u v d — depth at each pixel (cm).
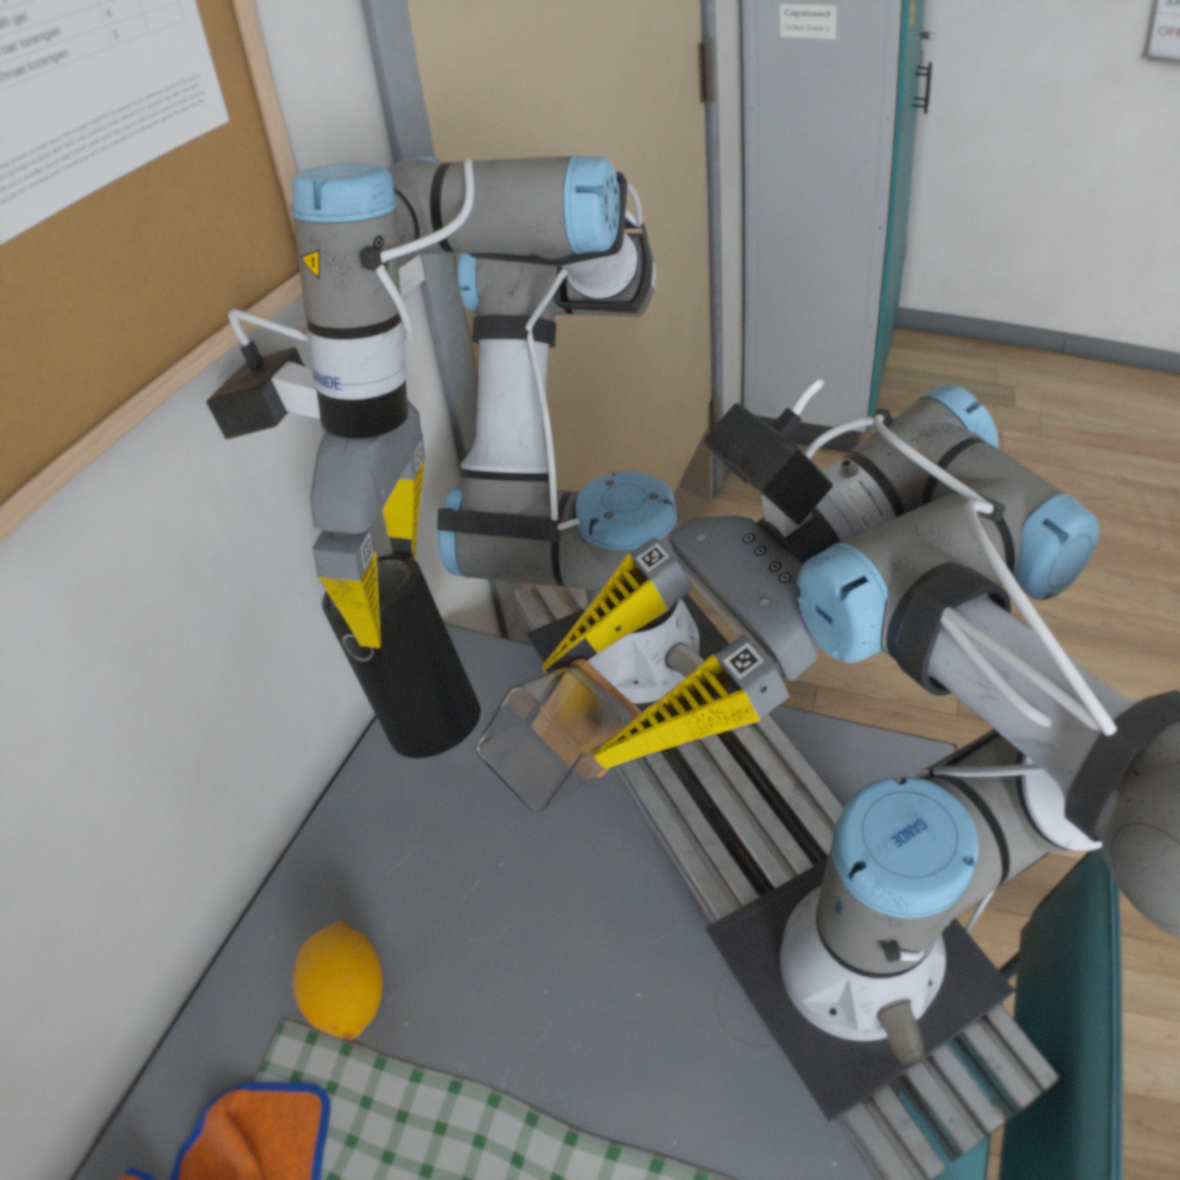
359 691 88.0
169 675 62.0
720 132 175.9
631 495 74.6
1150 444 233.0
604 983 66.9
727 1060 61.1
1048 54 216.6
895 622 42.1
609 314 75.1
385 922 72.3
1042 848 49.8
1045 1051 58.6
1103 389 256.9
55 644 51.4
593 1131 57.8
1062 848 48.4
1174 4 192.0
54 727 52.1
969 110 237.2
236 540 66.9
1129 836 29.7
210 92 52.6
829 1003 57.5
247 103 56.2
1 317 42.4
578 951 69.3
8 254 41.9
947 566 42.0
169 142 50.5
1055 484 222.5
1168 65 203.8
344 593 57.2
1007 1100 53.5
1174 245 236.1
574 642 56.3
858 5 162.7
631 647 80.3
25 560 48.2
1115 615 184.9
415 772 84.6
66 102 42.6
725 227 193.4
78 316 47.5
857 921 49.1
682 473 195.7
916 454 46.7
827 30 168.8
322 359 51.7
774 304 219.1
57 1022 53.8
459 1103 59.8
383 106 72.2
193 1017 65.7
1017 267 263.6
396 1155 56.9
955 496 47.1
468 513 76.1
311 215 46.0
